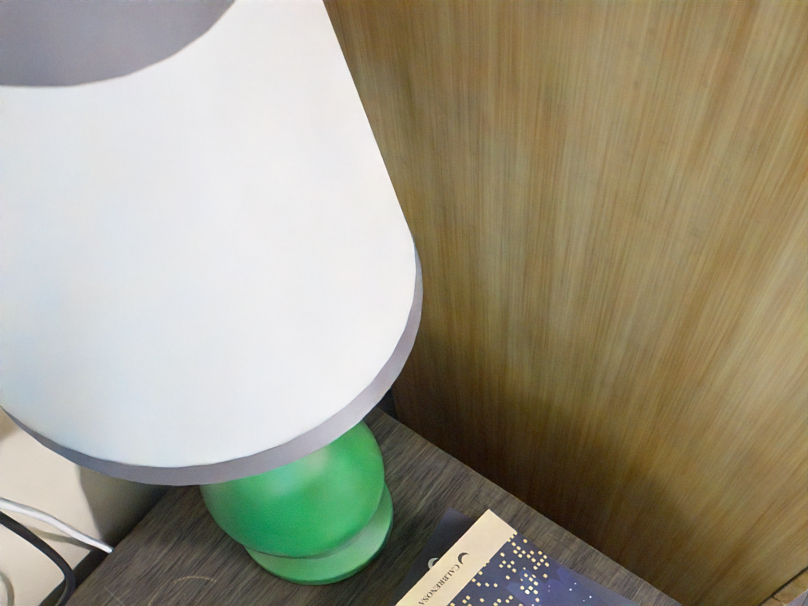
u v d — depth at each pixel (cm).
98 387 22.8
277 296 22.7
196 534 51.0
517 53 34.1
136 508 52.9
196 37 16.7
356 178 23.6
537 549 49.8
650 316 44.0
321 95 20.8
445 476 54.9
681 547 66.6
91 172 17.2
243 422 25.8
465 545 49.2
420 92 39.4
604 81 32.9
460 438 74.1
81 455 26.7
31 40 15.3
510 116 37.4
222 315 21.9
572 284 45.6
